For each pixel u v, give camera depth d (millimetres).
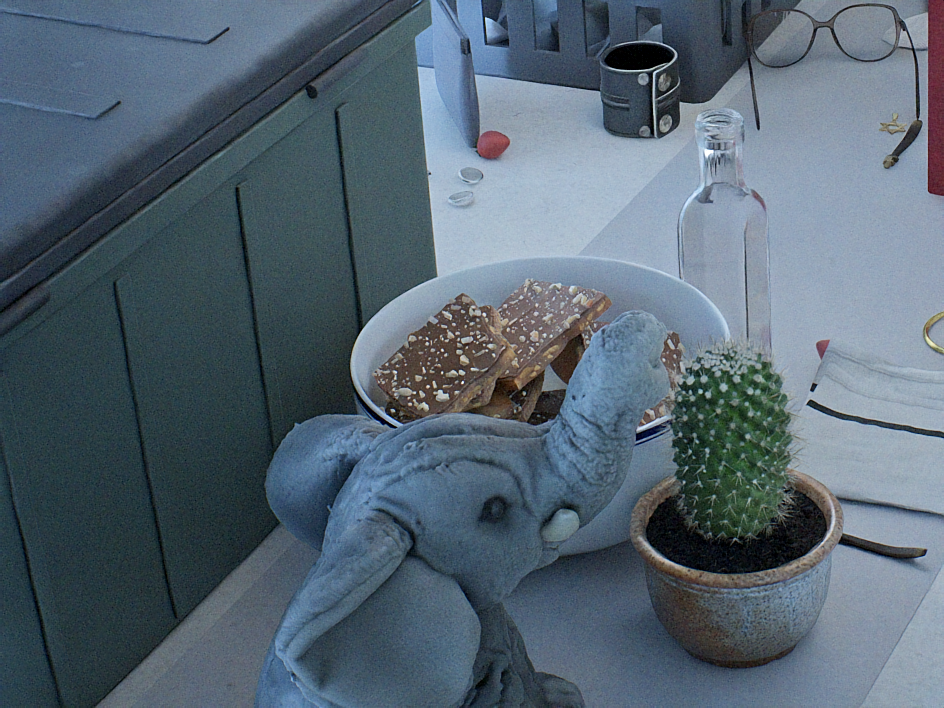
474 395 1358
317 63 1390
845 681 1273
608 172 1864
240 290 1349
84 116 1265
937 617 1325
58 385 1194
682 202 1810
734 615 1250
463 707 1131
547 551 1138
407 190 1520
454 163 1886
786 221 1777
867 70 2027
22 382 1165
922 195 1809
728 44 2013
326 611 1066
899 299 1663
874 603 1338
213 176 1300
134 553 1276
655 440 1320
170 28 1374
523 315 1438
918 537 1397
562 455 1117
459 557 1099
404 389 1377
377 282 1499
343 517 1124
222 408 1345
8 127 1257
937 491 1433
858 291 1675
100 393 1230
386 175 1492
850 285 1684
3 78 1318
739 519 1257
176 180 1275
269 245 1372
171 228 1275
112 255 1218
